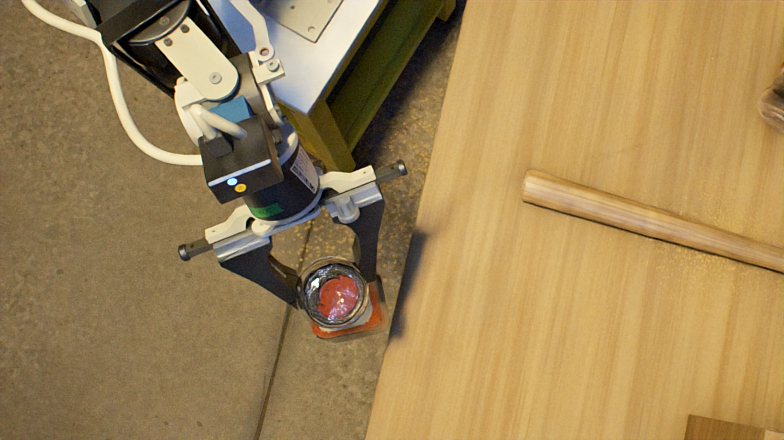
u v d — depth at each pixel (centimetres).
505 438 90.1
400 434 90.2
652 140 95.4
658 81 96.5
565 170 94.9
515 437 90.1
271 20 124.1
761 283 92.6
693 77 96.6
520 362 91.4
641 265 93.0
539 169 94.9
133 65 68.1
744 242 90.9
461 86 96.6
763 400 90.6
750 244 90.9
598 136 95.5
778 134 95.4
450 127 95.8
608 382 91.0
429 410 90.6
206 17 70.0
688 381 90.9
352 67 154.6
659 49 97.1
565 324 92.0
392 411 90.6
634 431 90.1
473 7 98.1
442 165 95.0
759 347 91.5
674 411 90.4
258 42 65.6
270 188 68.9
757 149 95.1
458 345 91.7
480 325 92.1
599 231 93.7
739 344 91.6
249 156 59.6
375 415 90.6
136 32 65.2
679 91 96.3
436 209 94.2
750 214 93.9
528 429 90.2
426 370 91.3
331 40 123.5
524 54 97.1
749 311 92.1
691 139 95.4
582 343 91.7
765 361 91.2
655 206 94.1
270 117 65.4
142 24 65.4
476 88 96.5
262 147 59.8
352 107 155.2
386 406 90.7
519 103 96.2
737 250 90.8
